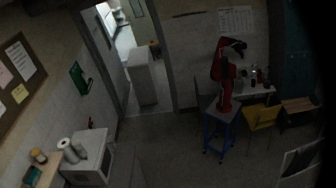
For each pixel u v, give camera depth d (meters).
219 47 1.444
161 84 3.618
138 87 3.162
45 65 1.716
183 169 2.143
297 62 0.940
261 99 1.942
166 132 2.724
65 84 1.970
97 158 1.499
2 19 1.303
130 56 3.209
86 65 2.482
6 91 1.281
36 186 1.218
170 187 2.070
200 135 2.343
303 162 0.514
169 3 1.762
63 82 1.942
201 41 1.915
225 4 1.416
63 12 2.154
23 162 1.348
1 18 1.294
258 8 1.164
